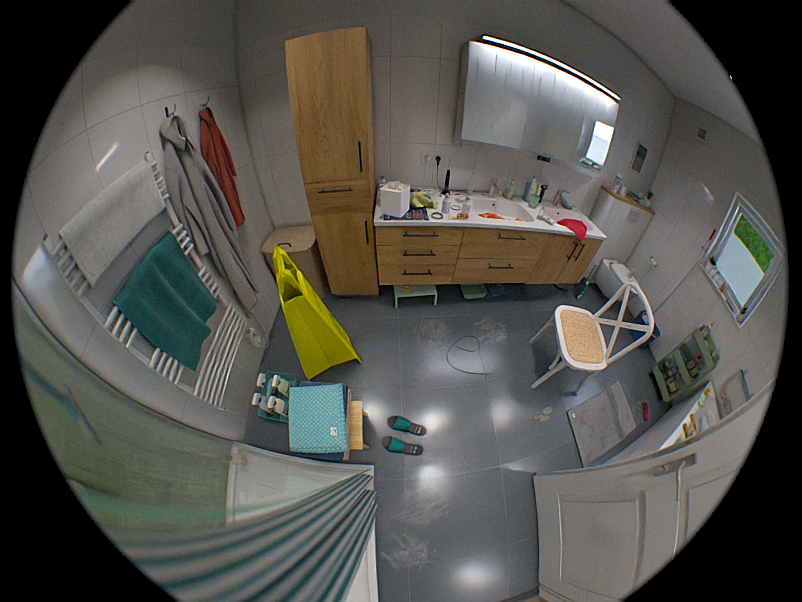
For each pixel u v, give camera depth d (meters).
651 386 1.075
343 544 0.212
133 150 0.316
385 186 1.186
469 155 1.353
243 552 0.055
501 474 0.929
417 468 1.004
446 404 1.294
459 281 1.567
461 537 0.655
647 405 0.939
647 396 1.024
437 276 1.524
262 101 0.963
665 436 0.443
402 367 1.486
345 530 0.278
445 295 1.957
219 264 0.979
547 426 1.107
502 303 1.892
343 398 0.905
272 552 0.077
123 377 0.321
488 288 2.007
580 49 0.591
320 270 1.750
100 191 0.214
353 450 1.074
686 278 0.918
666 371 1.042
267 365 1.430
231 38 0.520
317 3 0.517
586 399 1.185
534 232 1.258
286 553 0.086
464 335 1.668
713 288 0.554
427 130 1.232
